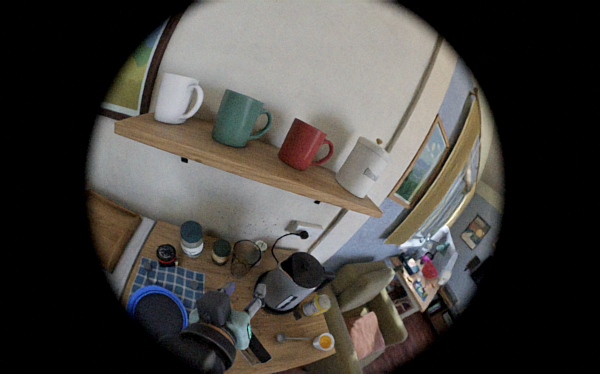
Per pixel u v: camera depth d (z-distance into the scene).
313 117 0.367
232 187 0.433
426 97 0.348
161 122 0.184
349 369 0.321
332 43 0.254
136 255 0.262
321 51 0.265
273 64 0.270
